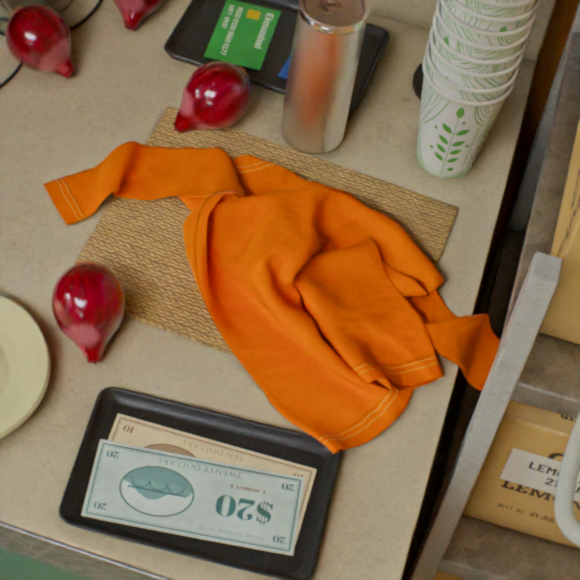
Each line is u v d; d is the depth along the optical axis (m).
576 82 1.261
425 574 1.301
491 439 1.116
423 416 1.140
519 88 1.378
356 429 1.122
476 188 1.293
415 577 1.310
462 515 1.308
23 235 1.202
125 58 1.341
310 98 1.235
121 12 1.355
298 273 1.173
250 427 1.107
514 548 1.293
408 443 1.123
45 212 1.219
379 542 1.068
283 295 1.164
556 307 1.060
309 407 1.129
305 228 1.179
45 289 1.171
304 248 1.166
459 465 1.154
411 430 1.131
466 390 1.393
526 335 1.011
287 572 1.041
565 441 1.180
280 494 1.077
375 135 1.317
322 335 1.155
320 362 1.136
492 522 1.303
